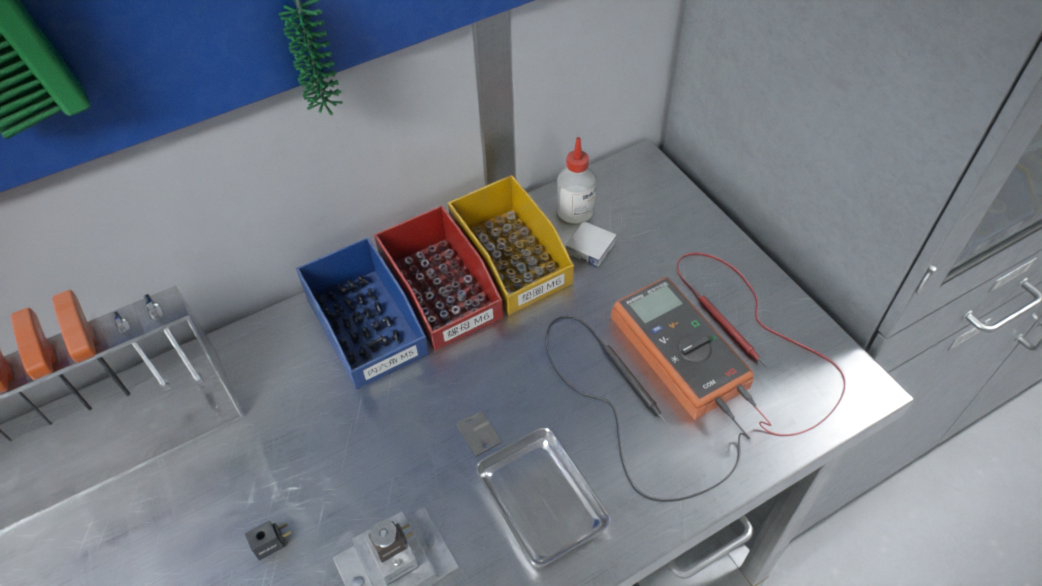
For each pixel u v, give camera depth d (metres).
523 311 1.093
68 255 0.908
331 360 1.052
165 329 0.908
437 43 0.966
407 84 0.985
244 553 0.905
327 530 0.918
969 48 0.778
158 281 0.997
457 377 1.033
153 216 0.929
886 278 1.003
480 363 1.045
